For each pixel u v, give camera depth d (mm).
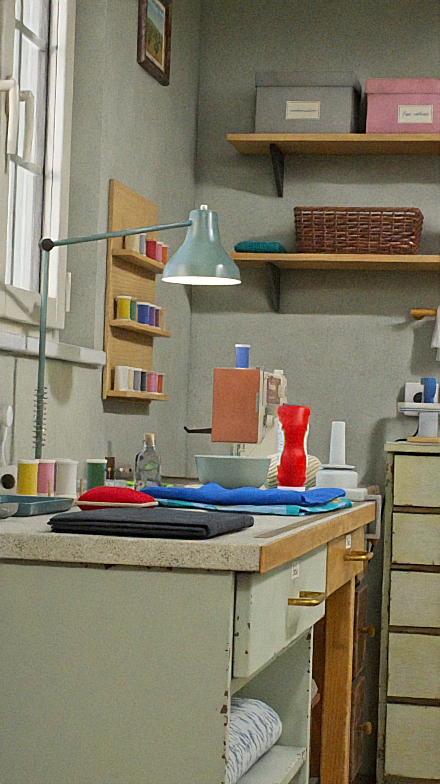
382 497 4241
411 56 4257
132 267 3666
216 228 3044
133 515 1747
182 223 3030
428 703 3828
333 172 4288
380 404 4248
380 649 3852
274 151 4157
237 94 4343
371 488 3625
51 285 3331
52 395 3136
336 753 2791
